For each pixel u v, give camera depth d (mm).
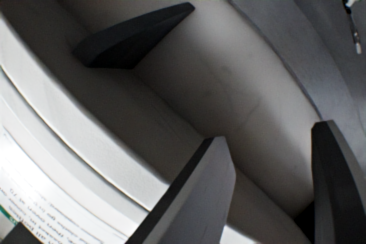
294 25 308
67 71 91
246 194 218
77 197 385
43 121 78
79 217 395
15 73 69
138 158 86
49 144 80
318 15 268
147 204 91
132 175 87
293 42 316
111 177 86
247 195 218
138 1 307
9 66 68
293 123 392
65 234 406
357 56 250
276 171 415
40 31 96
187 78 350
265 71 360
